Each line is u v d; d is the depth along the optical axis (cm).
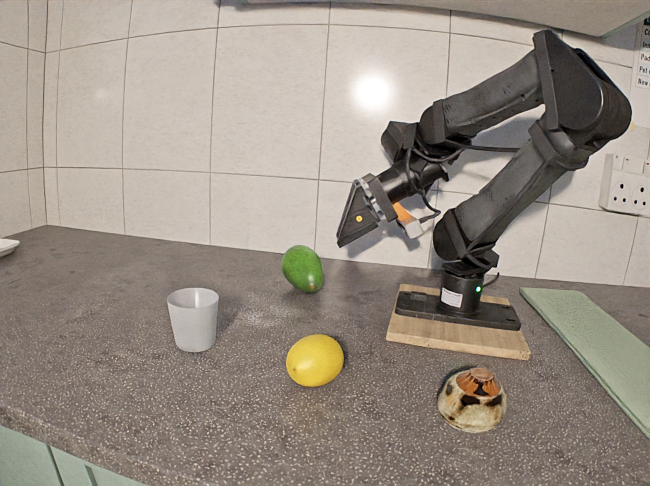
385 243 81.0
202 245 85.7
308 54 74.2
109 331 44.2
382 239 80.9
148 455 26.0
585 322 52.8
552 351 46.0
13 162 79.3
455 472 26.7
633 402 31.9
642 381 35.6
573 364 42.4
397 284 69.6
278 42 74.4
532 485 24.4
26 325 41.6
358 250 82.2
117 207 89.1
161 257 75.0
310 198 81.2
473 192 75.7
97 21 78.6
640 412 30.3
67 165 89.0
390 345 47.6
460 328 50.1
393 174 59.1
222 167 82.5
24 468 34.1
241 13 73.9
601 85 29.2
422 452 29.2
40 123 86.5
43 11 78.6
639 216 70.4
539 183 39.8
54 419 27.2
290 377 39.5
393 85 73.2
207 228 86.5
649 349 43.1
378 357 44.6
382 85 73.5
